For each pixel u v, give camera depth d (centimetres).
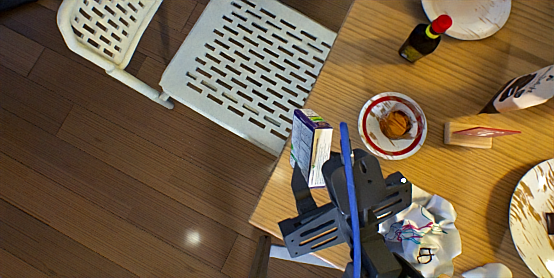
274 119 94.9
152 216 134.4
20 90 145.3
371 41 66.6
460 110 63.7
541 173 59.7
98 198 136.2
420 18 67.2
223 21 100.4
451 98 64.2
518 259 58.8
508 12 65.2
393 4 67.9
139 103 142.7
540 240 58.6
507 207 60.4
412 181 61.7
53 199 136.6
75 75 145.8
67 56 147.4
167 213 134.4
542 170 59.6
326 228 39.2
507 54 65.4
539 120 63.0
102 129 141.2
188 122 140.7
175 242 132.4
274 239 131.5
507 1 65.6
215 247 131.6
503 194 60.8
